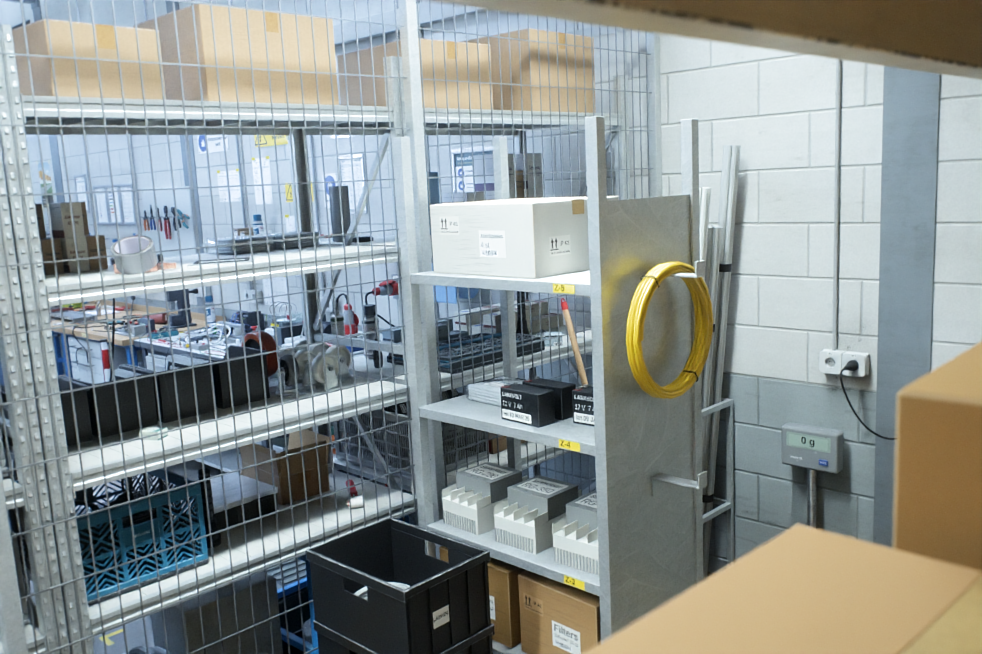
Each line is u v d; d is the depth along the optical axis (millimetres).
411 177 2633
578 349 3281
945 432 582
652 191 3671
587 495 2556
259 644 2770
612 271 2205
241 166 5932
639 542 2387
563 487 2630
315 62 2465
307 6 5166
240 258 2600
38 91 2231
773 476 3527
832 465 3247
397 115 2748
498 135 3901
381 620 2257
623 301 2248
